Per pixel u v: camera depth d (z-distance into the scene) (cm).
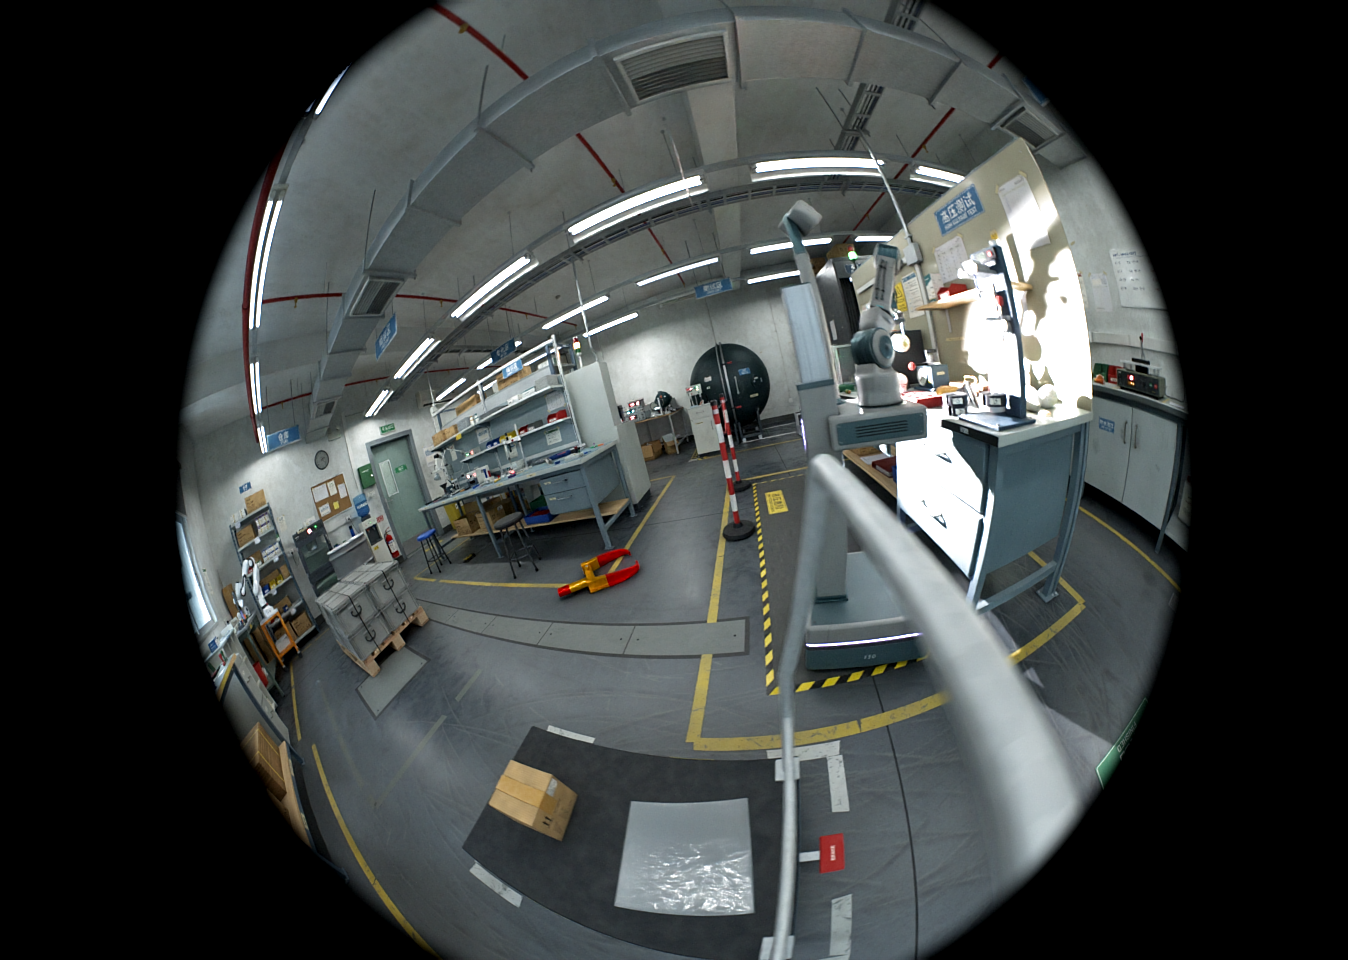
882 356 66.3
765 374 475.8
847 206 275.9
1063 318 31.1
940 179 105.7
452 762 64.2
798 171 144.6
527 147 76.0
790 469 315.2
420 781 48.4
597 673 118.5
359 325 117.5
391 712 79.8
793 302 70.5
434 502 294.6
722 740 77.1
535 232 233.2
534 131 67.4
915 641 71.5
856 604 86.7
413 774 50.0
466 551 332.5
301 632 113.1
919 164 98.6
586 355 651.0
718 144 137.5
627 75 49.2
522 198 171.3
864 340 68.2
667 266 330.8
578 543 273.8
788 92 94.8
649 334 611.8
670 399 553.2
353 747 43.5
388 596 144.2
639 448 349.7
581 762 59.8
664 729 86.0
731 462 405.9
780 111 118.7
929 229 92.9
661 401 543.2
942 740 43.6
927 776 36.6
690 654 120.0
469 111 55.1
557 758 60.8
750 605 140.7
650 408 588.8
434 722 83.0
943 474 79.2
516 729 87.7
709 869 28.3
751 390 459.7
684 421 656.8
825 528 86.6
